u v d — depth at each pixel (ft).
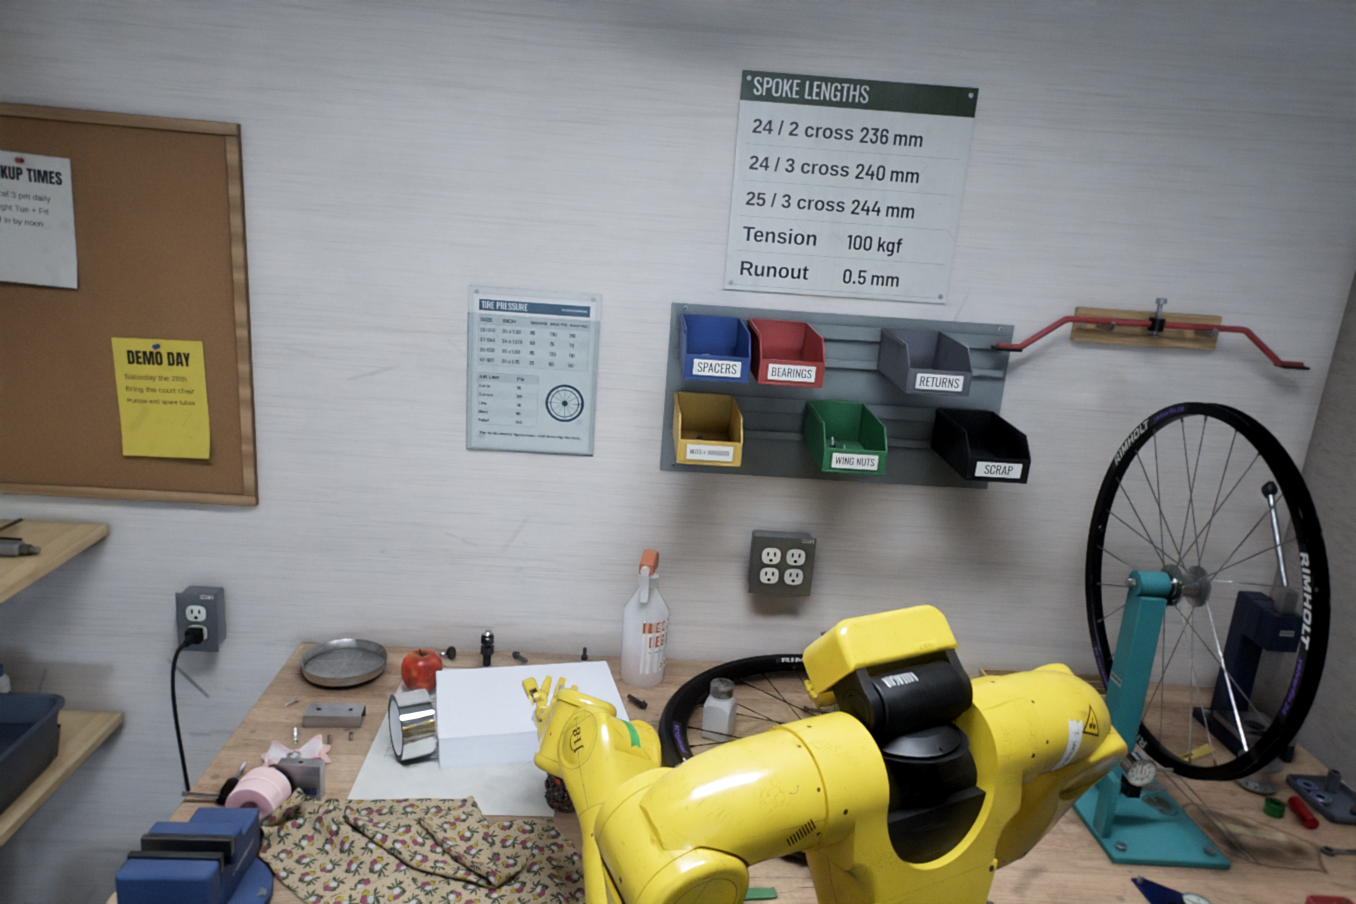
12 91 5.117
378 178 5.298
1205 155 5.446
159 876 3.447
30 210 5.236
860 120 5.306
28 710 5.506
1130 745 4.893
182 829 3.681
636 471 5.805
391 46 5.125
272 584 5.905
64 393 5.506
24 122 5.122
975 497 5.938
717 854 2.362
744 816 2.390
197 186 5.237
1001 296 5.611
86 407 5.532
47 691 6.031
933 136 5.344
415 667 5.375
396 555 5.887
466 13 5.097
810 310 5.587
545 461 5.766
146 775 6.215
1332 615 5.665
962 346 5.188
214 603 5.755
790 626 6.122
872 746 2.606
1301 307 5.701
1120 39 5.264
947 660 2.851
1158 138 5.411
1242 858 4.613
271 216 5.330
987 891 2.839
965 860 2.772
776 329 5.546
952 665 2.836
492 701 5.121
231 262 5.349
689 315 5.502
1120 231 5.539
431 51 5.139
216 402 5.553
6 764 5.013
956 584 6.089
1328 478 5.756
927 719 2.730
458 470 5.759
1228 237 5.574
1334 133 5.444
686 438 5.531
